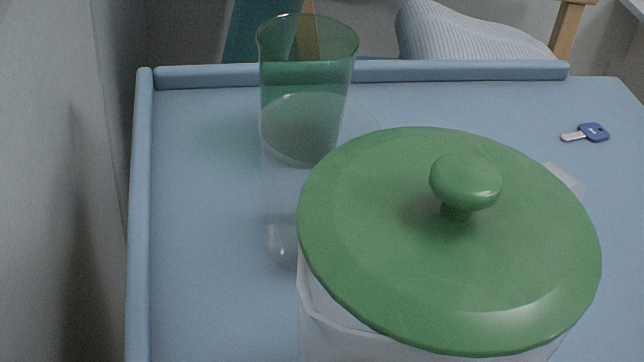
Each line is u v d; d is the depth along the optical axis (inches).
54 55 20.30
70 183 22.44
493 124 21.72
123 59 38.68
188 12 53.90
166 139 19.50
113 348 29.83
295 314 15.15
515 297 8.08
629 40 63.41
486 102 22.70
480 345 7.64
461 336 7.69
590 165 20.57
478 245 8.69
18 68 16.10
